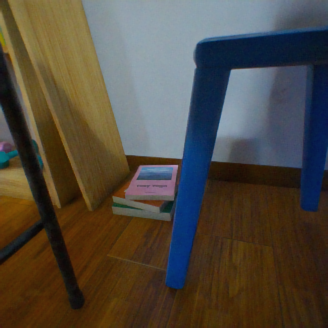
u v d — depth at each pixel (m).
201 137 0.360
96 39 0.802
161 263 0.530
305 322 0.394
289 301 0.428
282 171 0.765
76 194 0.836
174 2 0.673
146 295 0.460
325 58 0.285
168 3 0.680
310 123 0.528
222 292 0.454
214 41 0.313
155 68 0.774
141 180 0.760
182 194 0.401
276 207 0.690
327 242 0.552
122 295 0.464
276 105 0.695
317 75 0.469
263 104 0.706
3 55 0.267
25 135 0.303
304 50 0.284
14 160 0.971
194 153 0.371
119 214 0.712
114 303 0.450
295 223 0.620
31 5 0.564
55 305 0.455
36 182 0.328
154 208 0.654
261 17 0.618
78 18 0.720
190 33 0.693
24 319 0.434
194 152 0.371
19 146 0.304
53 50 0.620
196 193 0.391
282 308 0.418
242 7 0.623
